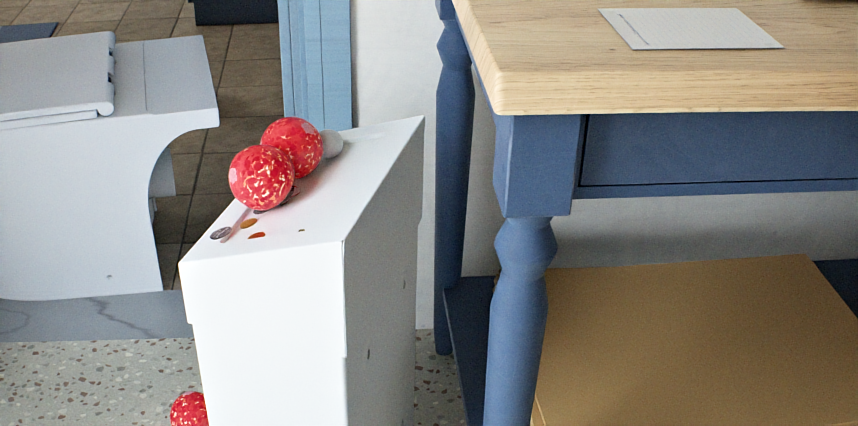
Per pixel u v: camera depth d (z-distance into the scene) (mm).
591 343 1315
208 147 2295
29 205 1614
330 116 1424
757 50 786
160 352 1625
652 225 1603
